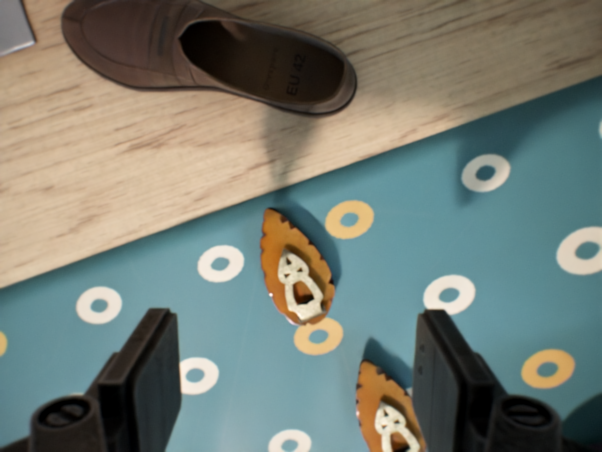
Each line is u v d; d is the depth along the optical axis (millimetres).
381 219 210
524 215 206
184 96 209
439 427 119
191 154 212
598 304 208
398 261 212
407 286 213
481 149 203
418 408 140
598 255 206
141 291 221
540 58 198
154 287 220
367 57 202
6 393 232
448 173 206
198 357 223
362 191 209
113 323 224
